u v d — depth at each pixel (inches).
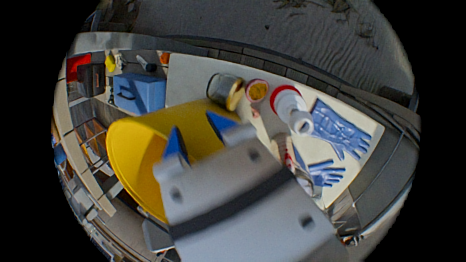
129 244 43.11
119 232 46.21
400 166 8.04
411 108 22.23
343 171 14.00
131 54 24.49
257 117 13.47
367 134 11.53
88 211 8.66
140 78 21.63
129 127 7.59
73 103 24.98
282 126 13.80
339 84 27.42
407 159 6.97
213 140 6.90
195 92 14.20
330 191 16.12
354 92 21.40
